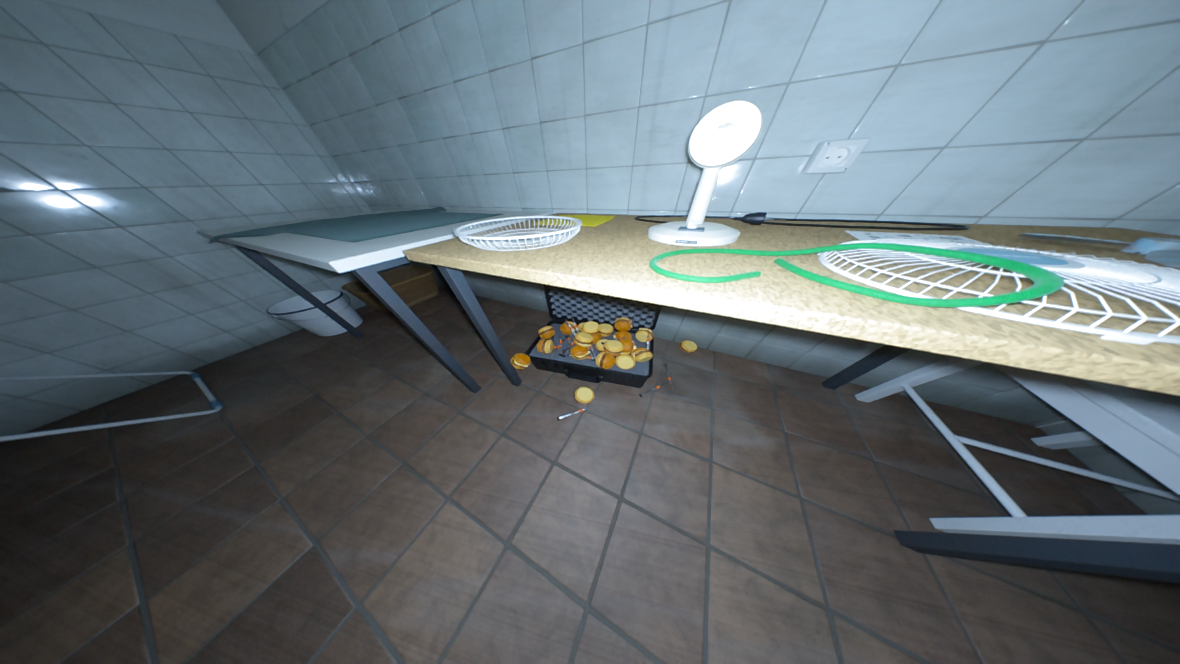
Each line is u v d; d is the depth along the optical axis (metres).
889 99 0.407
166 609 0.440
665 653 0.382
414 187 1.092
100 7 0.694
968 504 0.536
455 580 0.460
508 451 0.676
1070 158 0.376
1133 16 0.294
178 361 0.998
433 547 0.503
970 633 0.388
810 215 0.562
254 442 0.728
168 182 0.861
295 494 0.600
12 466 0.688
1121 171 0.366
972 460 0.491
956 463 0.610
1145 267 0.210
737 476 0.601
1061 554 0.316
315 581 0.465
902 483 0.575
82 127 0.721
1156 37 0.296
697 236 0.380
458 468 0.641
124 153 0.783
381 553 0.497
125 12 0.722
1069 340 0.152
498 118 0.709
